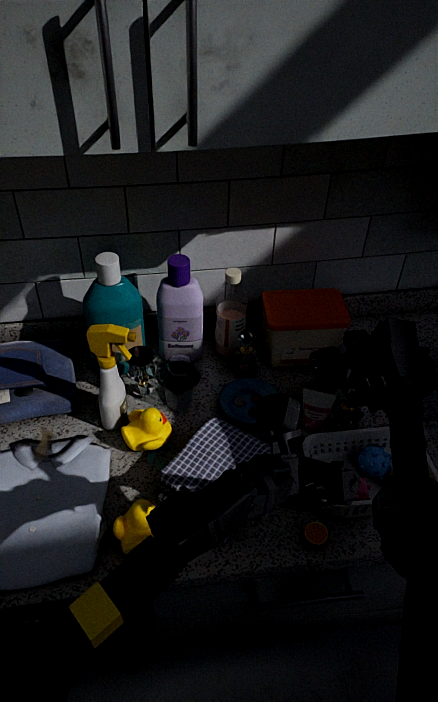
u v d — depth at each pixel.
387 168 1.189
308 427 1.107
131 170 1.112
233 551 0.979
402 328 0.926
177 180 1.141
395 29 0.741
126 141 0.778
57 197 1.127
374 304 1.401
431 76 0.784
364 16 0.726
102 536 0.997
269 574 0.972
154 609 1.035
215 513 0.658
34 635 0.595
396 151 1.167
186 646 1.029
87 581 0.942
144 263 1.249
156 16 0.693
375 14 0.727
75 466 1.083
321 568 0.982
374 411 1.003
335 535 1.003
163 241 1.220
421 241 1.316
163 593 1.004
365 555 0.979
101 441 1.141
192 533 0.644
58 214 1.150
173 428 1.165
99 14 0.645
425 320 1.415
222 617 1.092
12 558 0.956
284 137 0.804
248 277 1.311
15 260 1.203
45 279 1.242
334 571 1.038
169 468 1.022
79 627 0.601
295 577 1.033
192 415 1.190
